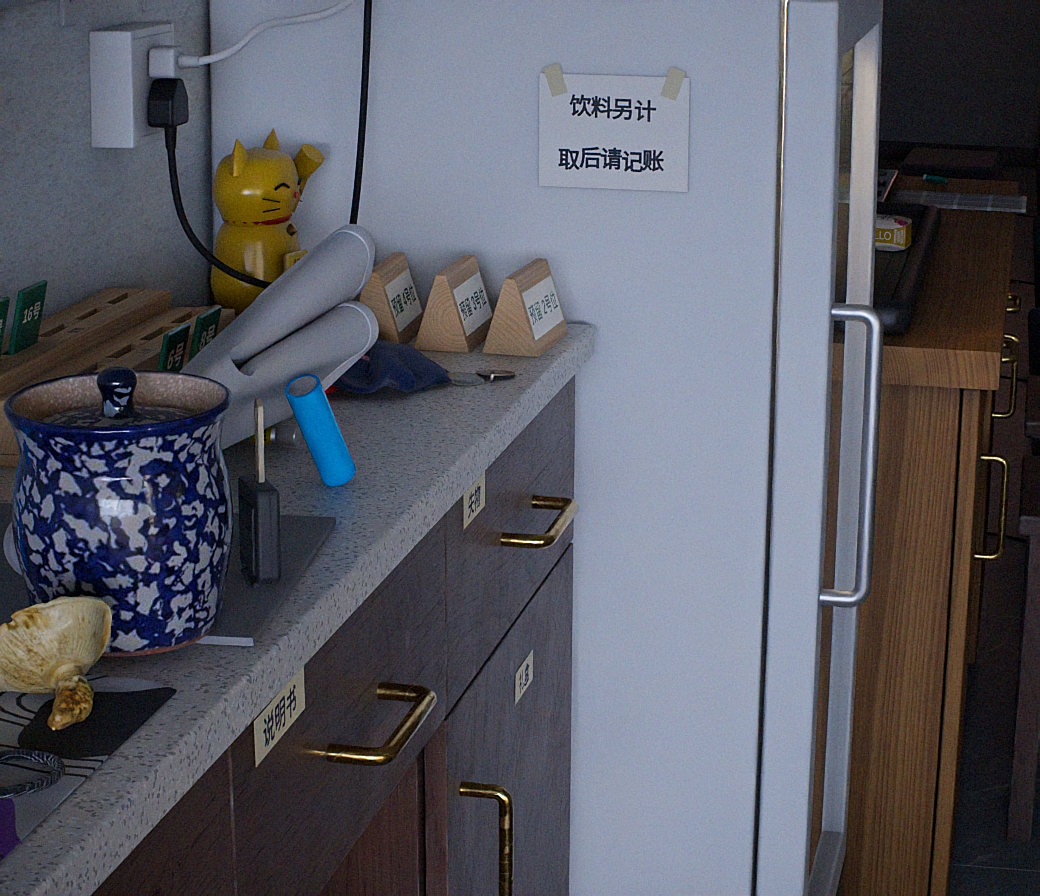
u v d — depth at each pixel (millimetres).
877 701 2471
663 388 1834
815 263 1783
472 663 1521
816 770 2111
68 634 975
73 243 1624
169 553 1029
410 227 1847
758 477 1835
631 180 1795
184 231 1687
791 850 1912
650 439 1847
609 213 1808
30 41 1526
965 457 2384
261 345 1281
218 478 1052
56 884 833
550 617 1766
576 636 1904
